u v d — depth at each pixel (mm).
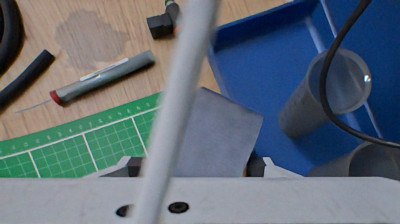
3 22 257
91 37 269
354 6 239
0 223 85
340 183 117
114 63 258
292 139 274
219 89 278
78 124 257
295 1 263
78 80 263
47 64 262
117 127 260
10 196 98
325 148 277
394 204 103
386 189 113
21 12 264
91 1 272
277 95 277
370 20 229
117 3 275
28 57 261
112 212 92
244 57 278
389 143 157
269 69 279
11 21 256
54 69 262
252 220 90
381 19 220
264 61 279
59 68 262
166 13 264
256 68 278
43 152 251
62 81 261
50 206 93
